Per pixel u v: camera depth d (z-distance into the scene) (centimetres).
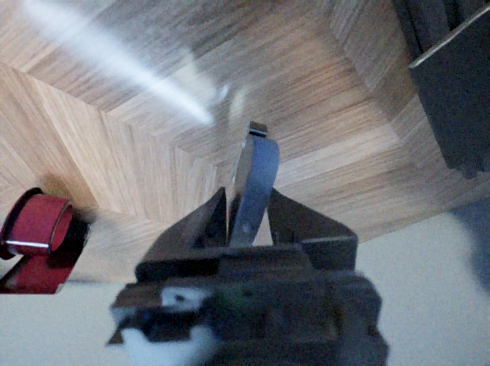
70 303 51.7
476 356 35.1
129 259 47.0
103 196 27.8
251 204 11.6
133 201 29.4
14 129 18.7
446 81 15.6
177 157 23.6
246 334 5.5
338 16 14.5
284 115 20.6
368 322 5.4
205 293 5.5
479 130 20.3
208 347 5.4
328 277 5.2
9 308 44.9
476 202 41.2
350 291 5.5
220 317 5.8
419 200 38.5
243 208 11.6
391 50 16.7
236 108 19.4
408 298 44.3
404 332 43.1
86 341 49.8
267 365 5.3
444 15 12.6
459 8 12.5
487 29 13.0
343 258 7.0
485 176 34.1
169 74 16.4
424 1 12.0
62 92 16.6
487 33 13.2
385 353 5.2
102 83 16.4
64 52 14.5
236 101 18.8
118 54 14.9
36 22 13.1
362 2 14.0
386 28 15.4
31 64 14.9
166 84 17.0
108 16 13.2
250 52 15.7
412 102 20.9
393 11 14.6
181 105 18.6
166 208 31.8
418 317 42.2
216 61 16.0
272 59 16.3
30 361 42.8
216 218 10.8
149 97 17.7
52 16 12.9
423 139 25.4
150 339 5.6
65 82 16.1
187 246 7.2
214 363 5.6
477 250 39.0
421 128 23.9
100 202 28.8
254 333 5.5
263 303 5.5
